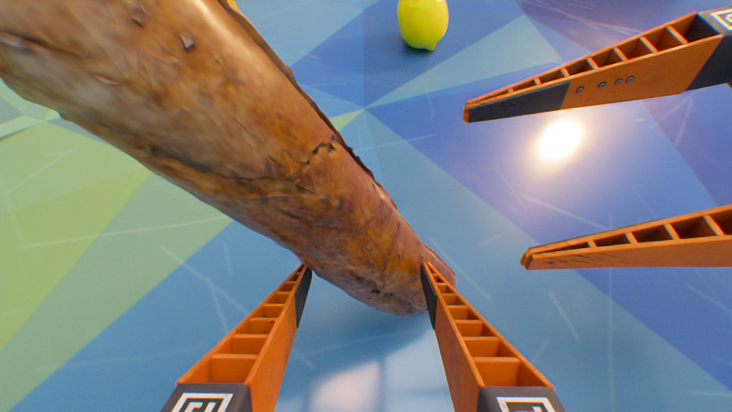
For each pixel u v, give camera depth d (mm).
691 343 312
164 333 284
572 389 286
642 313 323
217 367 119
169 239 325
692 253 134
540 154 412
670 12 598
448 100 447
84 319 285
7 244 312
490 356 132
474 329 143
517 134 426
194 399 99
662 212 383
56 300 291
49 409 253
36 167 354
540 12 568
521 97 178
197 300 299
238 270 315
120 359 273
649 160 420
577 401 282
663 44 180
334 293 311
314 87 441
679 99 482
